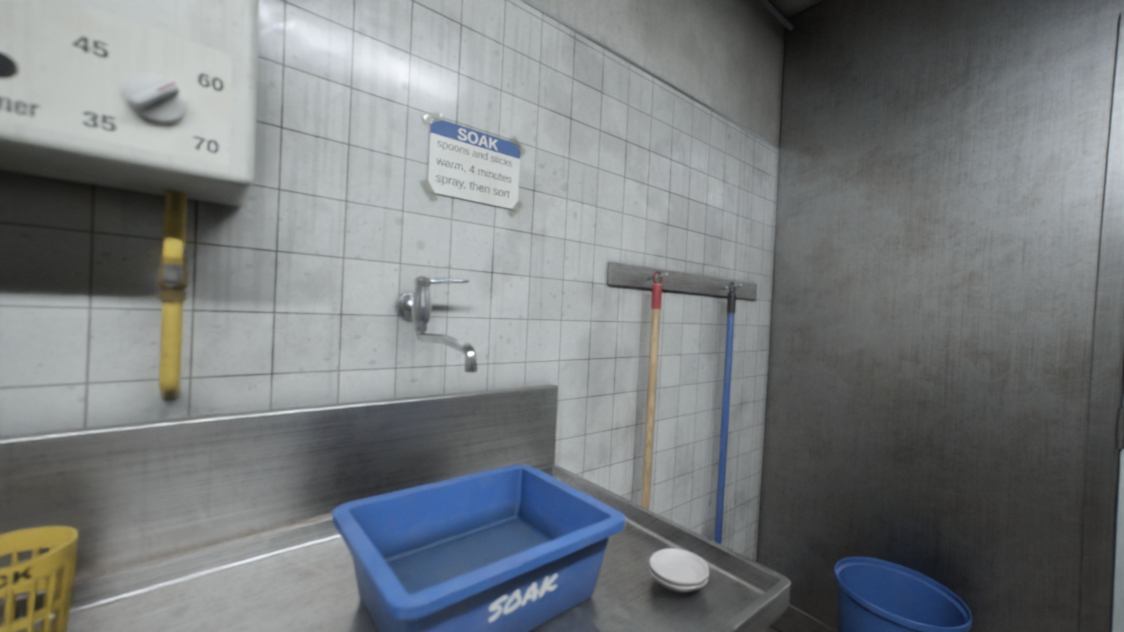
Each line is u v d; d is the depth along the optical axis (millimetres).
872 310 1541
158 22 487
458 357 935
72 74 449
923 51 1454
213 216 667
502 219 989
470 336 951
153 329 631
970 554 1335
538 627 569
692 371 1477
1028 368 1252
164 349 589
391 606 426
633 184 1256
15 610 511
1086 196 1183
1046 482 1223
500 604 516
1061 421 1205
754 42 1653
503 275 997
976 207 1342
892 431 1487
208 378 671
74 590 570
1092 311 1170
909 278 1463
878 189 1537
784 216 1787
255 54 544
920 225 1444
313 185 749
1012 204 1285
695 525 1531
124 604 584
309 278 751
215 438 658
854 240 1590
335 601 600
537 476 769
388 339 840
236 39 528
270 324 718
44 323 569
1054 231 1223
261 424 693
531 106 1024
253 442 688
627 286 1257
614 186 1208
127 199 609
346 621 564
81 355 589
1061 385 1206
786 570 1741
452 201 911
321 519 750
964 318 1356
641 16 1253
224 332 681
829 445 1635
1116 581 1133
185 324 652
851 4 1620
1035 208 1251
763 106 1715
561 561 571
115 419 612
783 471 1761
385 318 835
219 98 520
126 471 601
